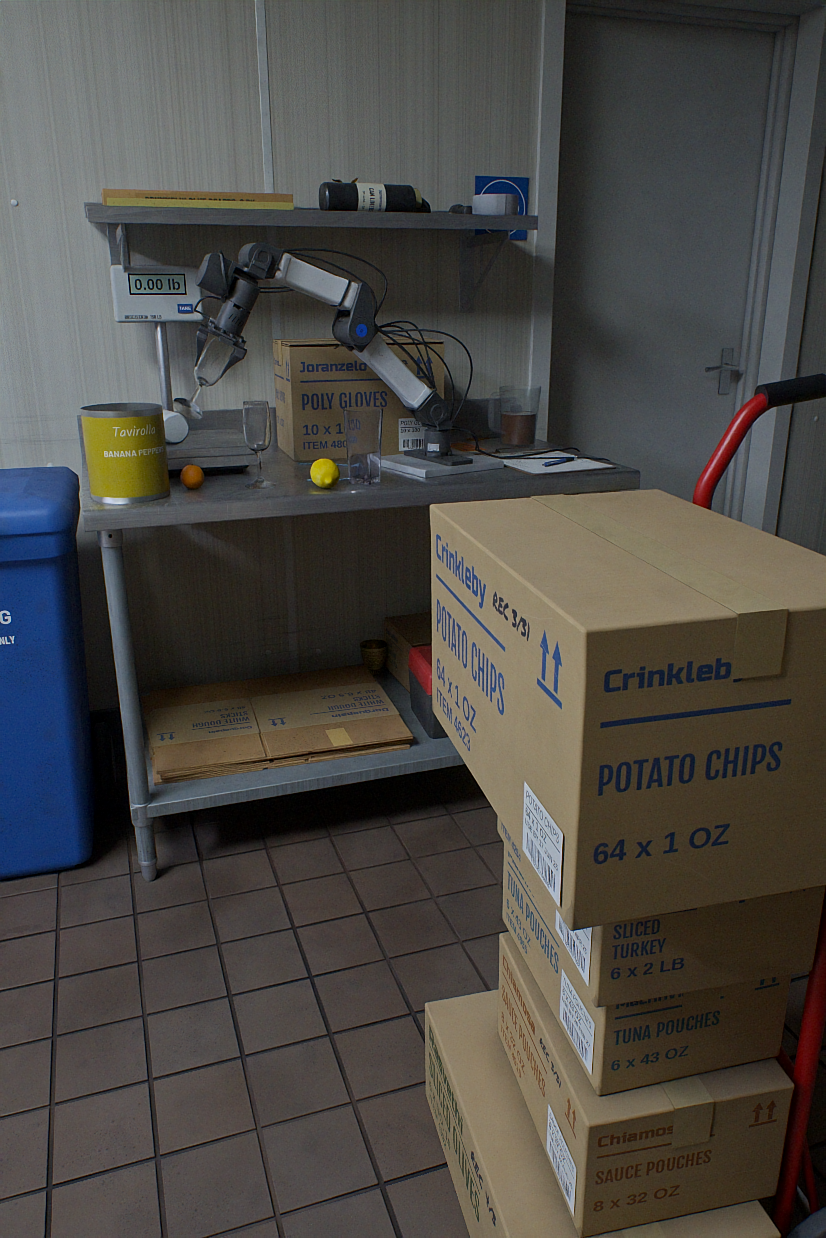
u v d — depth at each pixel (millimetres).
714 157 2885
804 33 2753
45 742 1981
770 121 2882
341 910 1993
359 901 2029
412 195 2246
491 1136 1229
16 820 2032
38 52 2108
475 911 1988
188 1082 1559
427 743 2298
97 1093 1543
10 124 2134
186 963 1837
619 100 2733
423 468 2070
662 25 2705
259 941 1899
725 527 1067
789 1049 1620
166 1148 1438
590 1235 1096
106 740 2368
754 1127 1091
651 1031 1051
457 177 2495
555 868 866
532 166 2551
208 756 2161
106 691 2627
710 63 2787
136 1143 1447
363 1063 1595
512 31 2424
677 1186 1096
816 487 3216
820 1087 1542
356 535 2723
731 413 3199
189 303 2238
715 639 786
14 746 1964
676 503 1191
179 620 2631
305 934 1919
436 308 2588
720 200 2937
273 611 2714
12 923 1958
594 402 3016
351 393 2240
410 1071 1578
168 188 2280
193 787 2098
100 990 1767
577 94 2688
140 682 2651
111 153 2217
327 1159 1418
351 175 2407
